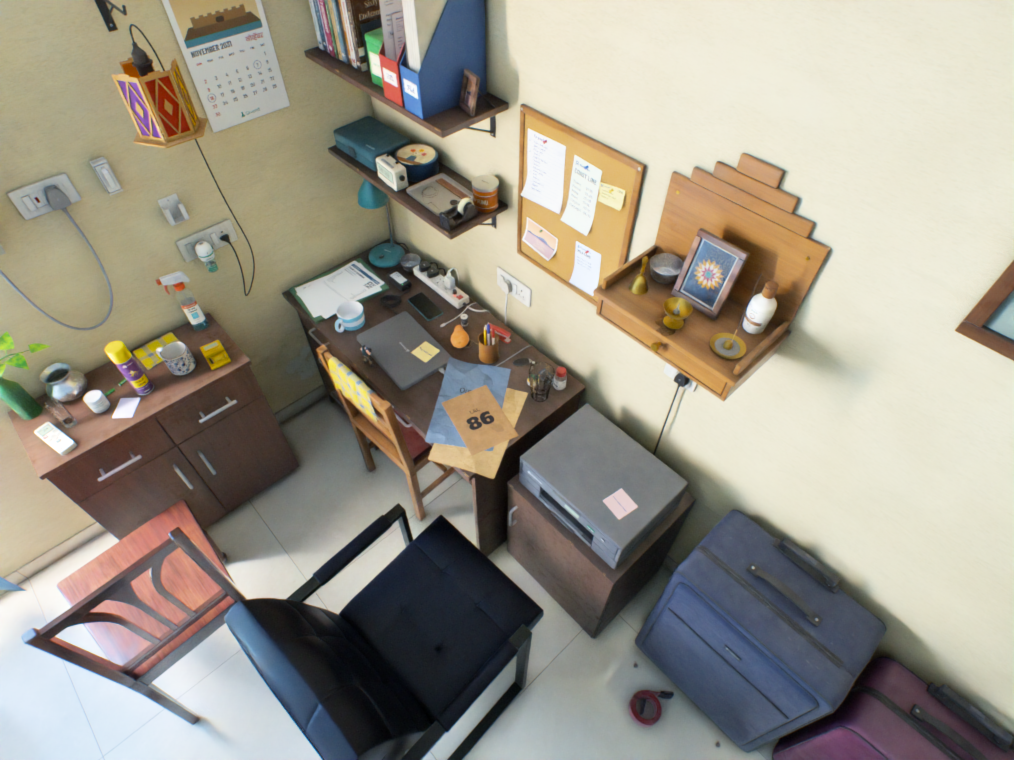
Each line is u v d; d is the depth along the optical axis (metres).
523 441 2.054
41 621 2.332
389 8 1.566
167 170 1.911
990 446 1.200
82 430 1.945
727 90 1.215
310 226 2.409
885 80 1.002
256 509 2.644
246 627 1.462
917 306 1.161
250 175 2.112
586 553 1.869
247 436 2.363
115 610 1.919
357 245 2.637
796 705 1.592
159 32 1.685
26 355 1.940
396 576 1.978
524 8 1.491
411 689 1.778
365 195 2.297
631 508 1.793
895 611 1.642
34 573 2.447
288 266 2.448
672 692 2.125
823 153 1.140
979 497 1.276
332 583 2.432
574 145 1.598
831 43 1.033
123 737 2.081
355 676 1.519
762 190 1.261
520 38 1.553
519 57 1.591
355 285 2.459
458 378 2.148
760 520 1.869
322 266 2.570
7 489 2.162
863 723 1.549
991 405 1.156
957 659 1.566
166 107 1.583
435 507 2.653
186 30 1.721
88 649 2.266
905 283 1.155
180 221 2.005
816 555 1.761
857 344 1.299
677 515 1.953
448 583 1.953
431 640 1.854
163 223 1.999
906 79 0.980
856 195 1.136
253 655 1.432
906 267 1.137
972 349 1.127
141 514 2.216
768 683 1.641
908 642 1.668
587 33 1.392
